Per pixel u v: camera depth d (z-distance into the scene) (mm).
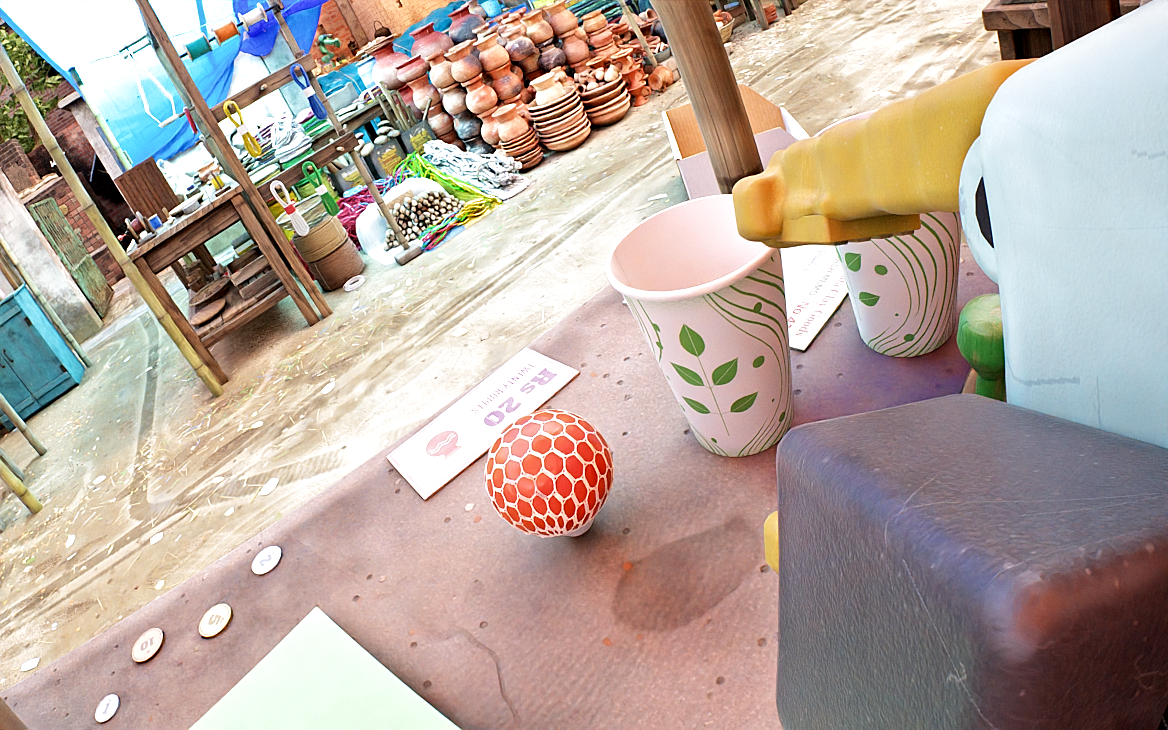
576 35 4134
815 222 108
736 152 476
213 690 284
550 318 2110
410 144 4190
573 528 252
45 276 5475
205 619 337
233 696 264
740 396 249
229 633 321
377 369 2380
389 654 266
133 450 2783
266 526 1797
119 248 2596
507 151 3583
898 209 79
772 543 129
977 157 54
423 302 2722
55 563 2133
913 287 239
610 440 328
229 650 308
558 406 376
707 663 194
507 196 3350
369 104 4345
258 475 2087
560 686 215
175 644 328
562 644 232
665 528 260
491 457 268
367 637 281
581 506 244
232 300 3201
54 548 2251
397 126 4510
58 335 4525
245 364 3080
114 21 3860
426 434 412
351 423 2121
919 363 254
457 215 3259
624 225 2444
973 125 56
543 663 228
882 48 2701
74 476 2838
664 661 204
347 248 3398
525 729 204
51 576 2057
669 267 295
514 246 2785
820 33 3357
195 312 3367
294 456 2097
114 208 10514
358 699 238
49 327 4430
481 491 341
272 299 3015
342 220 3801
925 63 2318
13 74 2291
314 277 3457
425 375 2174
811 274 354
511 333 2147
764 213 128
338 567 336
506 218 3133
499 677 231
